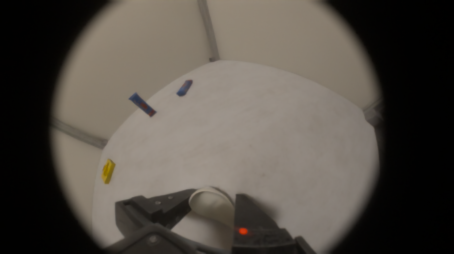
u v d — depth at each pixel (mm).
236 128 163
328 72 132
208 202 93
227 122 176
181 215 59
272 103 178
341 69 90
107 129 309
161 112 273
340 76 103
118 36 130
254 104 188
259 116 166
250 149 134
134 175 149
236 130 160
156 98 381
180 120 217
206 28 335
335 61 93
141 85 355
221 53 477
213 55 505
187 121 207
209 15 265
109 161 182
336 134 90
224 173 122
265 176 104
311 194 65
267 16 146
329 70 125
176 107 261
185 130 191
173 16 207
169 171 141
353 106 93
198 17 268
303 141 112
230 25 268
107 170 156
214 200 95
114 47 148
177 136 187
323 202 50
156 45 273
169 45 313
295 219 55
